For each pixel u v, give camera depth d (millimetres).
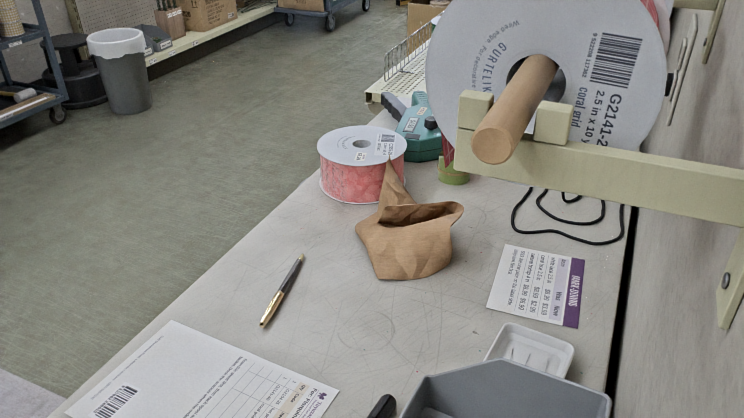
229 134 3107
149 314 1939
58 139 3075
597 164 224
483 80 290
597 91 269
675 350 326
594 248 757
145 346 617
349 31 4721
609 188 226
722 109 358
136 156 2903
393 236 721
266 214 2446
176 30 4037
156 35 3934
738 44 356
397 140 881
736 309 221
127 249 2247
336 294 685
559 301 671
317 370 588
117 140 3058
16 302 1996
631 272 738
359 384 573
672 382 313
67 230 2360
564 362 585
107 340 1841
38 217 2443
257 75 3871
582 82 270
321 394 562
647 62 254
